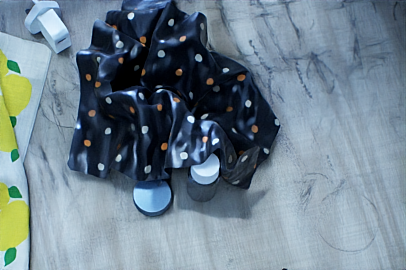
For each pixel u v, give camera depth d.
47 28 0.965
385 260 0.939
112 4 1.021
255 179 0.963
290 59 1.005
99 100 0.936
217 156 0.934
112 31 0.956
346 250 0.942
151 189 0.940
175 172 0.963
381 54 1.009
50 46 1.004
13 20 1.013
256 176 0.964
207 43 1.009
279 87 0.995
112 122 0.968
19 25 1.011
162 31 0.944
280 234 0.945
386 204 0.958
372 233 0.948
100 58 0.935
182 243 0.940
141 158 0.915
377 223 0.951
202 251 0.938
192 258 0.936
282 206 0.955
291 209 0.954
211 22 1.017
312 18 1.021
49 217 0.946
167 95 0.913
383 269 0.937
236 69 0.949
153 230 0.944
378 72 1.003
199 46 0.935
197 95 0.950
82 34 1.009
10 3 1.019
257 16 1.020
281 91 0.994
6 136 0.955
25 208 0.931
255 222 0.949
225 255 0.938
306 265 0.936
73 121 0.978
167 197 0.938
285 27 1.017
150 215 0.945
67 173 0.961
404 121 0.986
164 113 0.916
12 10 1.016
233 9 1.022
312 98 0.992
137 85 0.985
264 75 0.999
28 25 0.986
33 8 0.971
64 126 0.976
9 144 0.952
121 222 0.946
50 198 0.952
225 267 0.934
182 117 0.889
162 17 0.941
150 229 0.944
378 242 0.945
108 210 0.949
